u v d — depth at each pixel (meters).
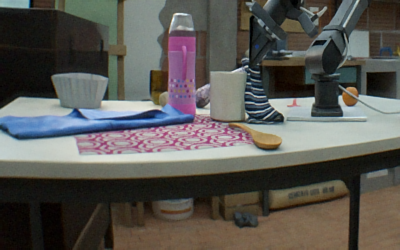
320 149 0.665
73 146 0.559
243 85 0.906
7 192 0.455
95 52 1.616
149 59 2.616
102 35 1.758
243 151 0.626
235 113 0.887
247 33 2.989
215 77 0.892
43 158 0.470
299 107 1.098
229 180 0.617
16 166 0.442
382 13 3.605
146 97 2.587
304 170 0.681
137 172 0.523
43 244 1.024
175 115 0.924
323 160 0.666
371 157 0.751
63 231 1.047
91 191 0.514
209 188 0.600
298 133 0.786
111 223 1.800
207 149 0.628
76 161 0.485
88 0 2.444
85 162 0.490
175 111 0.937
